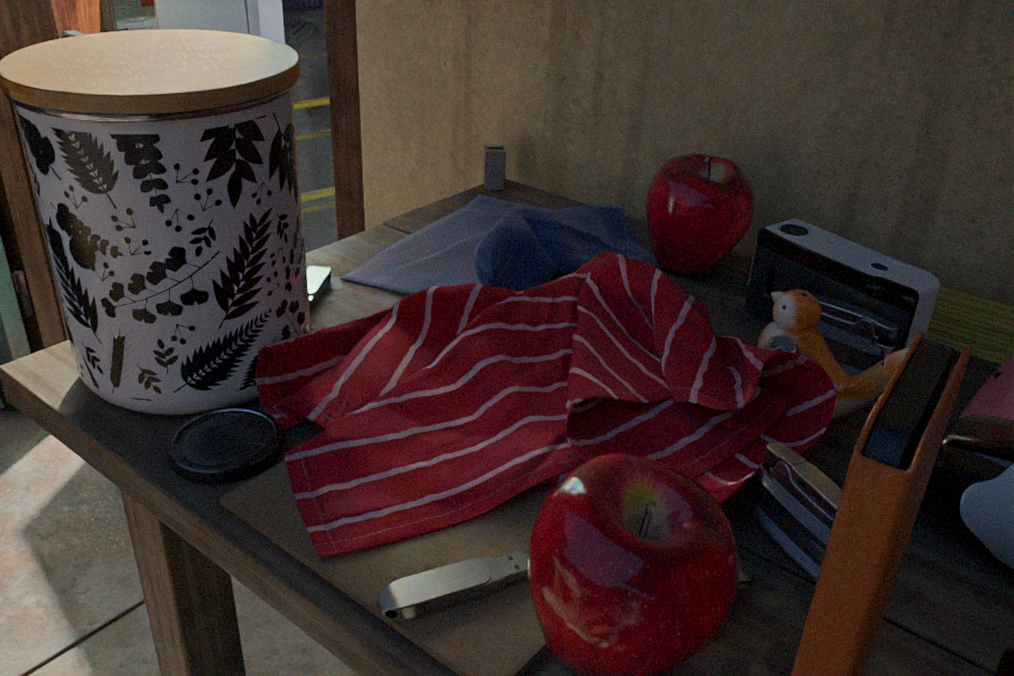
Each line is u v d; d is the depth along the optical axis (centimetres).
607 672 31.7
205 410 48.3
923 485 28.7
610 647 30.1
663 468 33.2
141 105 39.4
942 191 61.8
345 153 100.0
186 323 45.3
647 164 75.9
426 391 49.2
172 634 61.0
